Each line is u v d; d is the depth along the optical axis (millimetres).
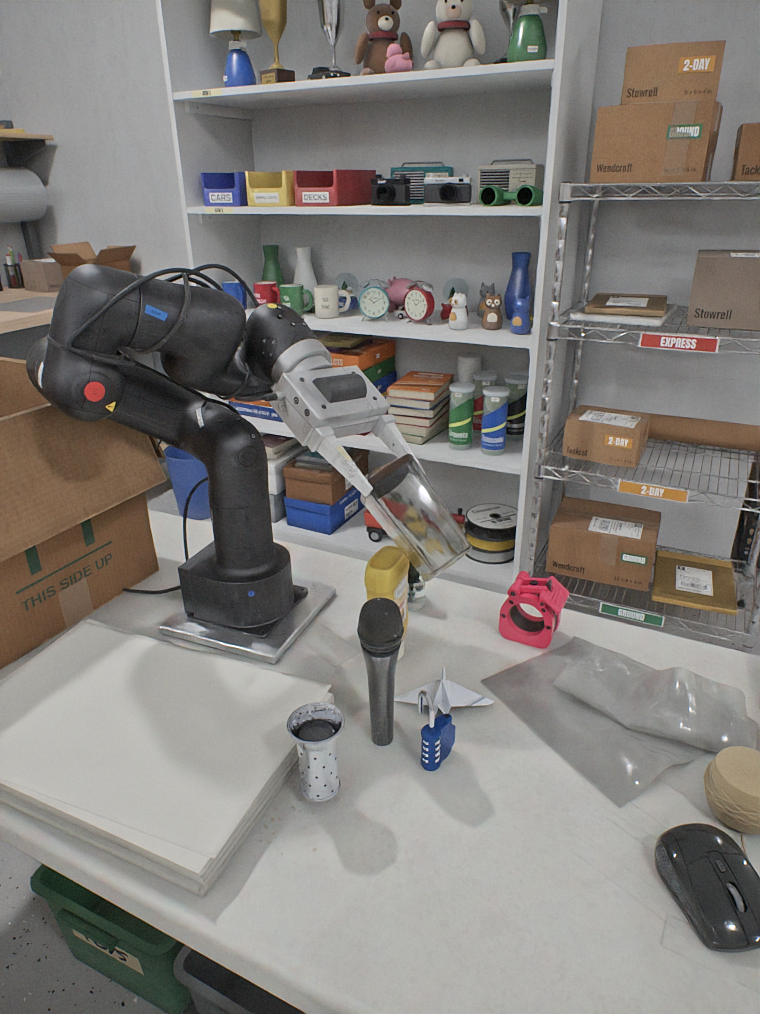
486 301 1991
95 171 2816
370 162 2270
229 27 2033
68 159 2854
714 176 1882
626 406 2230
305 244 2494
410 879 607
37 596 905
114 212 2854
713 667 863
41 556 898
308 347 818
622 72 1883
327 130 2293
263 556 918
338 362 2243
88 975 1240
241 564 907
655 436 2106
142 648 857
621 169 1661
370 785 702
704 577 2106
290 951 551
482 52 1841
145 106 2592
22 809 671
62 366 697
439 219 2242
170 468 2829
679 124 1569
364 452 2652
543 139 2015
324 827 657
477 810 672
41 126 2849
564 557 2142
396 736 763
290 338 820
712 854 582
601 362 2211
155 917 598
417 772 716
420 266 2333
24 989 1220
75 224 2975
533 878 606
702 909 553
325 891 597
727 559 2251
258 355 842
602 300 1899
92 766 684
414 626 951
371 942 557
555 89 1611
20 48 2744
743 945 540
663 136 1593
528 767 720
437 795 689
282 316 833
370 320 2194
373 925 569
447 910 580
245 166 2419
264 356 833
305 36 2205
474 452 2164
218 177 2253
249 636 914
